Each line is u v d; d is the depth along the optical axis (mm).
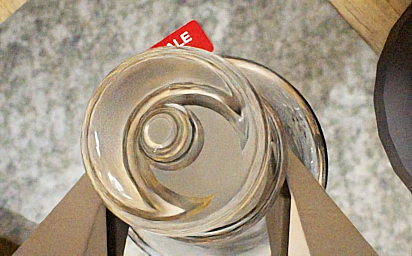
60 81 360
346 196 346
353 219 345
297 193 152
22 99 360
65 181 355
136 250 351
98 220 143
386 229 344
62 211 142
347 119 349
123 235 170
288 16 355
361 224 345
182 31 357
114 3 361
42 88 360
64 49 361
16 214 356
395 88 334
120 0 361
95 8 361
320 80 351
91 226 136
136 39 359
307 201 148
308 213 142
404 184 340
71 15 362
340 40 352
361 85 350
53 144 357
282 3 356
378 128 342
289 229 156
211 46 356
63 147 357
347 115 349
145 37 359
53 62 361
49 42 362
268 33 355
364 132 348
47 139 358
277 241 160
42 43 362
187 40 357
